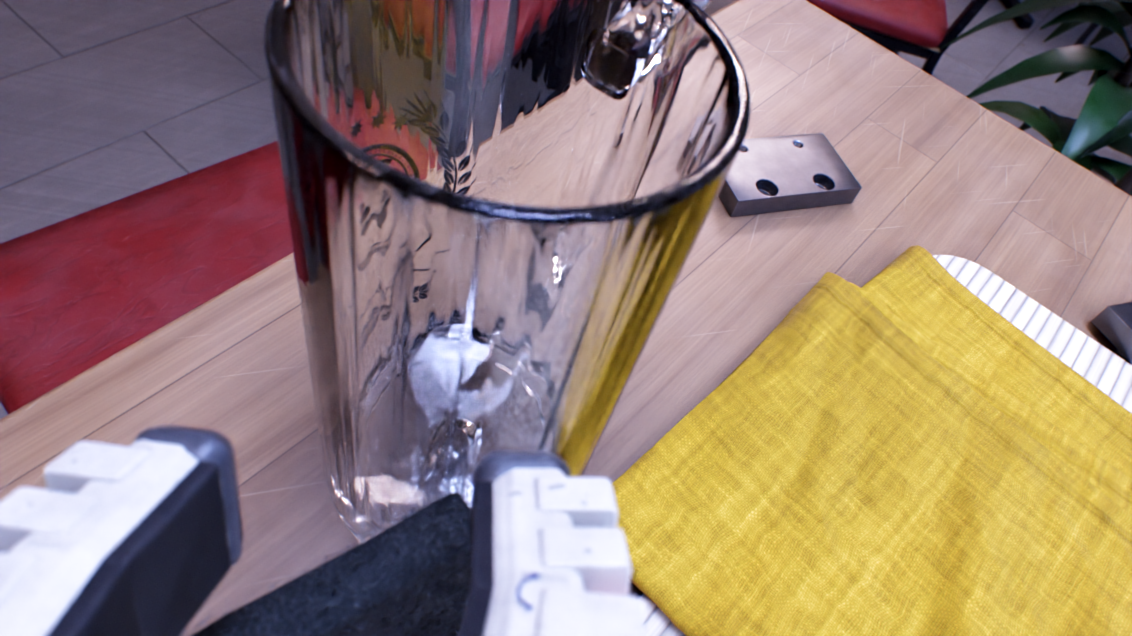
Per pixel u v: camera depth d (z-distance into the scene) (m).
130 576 0.091
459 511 0.146
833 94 0.413
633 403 0.273
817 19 0.457
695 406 0.277
